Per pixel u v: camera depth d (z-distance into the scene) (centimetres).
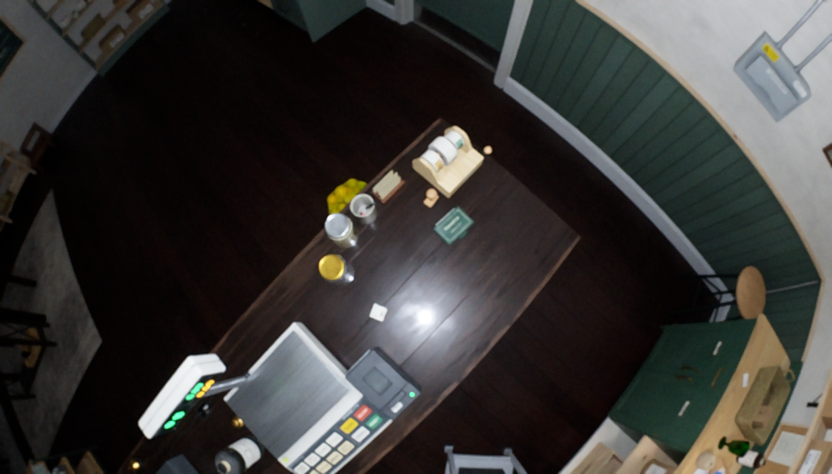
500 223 109.5
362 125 222.4
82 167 226.4
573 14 135.8
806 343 84.7
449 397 181.3
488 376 183.7
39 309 191.3
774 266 124.9
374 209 104.6
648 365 165.8
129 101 241.4
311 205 209.5
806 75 56.2
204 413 97.5
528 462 169.7
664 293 191.5
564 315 190.8
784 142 84.5
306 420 84.7
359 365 87.7
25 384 155.4
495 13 186.5
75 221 212.6
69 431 163.8
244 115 228.1
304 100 229.1
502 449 167.5
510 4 170.7
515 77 208.7
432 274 106.0
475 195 111.9
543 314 191.3
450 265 106.6
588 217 204.9
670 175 163.4
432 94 227.6
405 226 109.8
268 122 225.5
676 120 134.3
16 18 107.2
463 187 112.6
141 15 247.6
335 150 218.3
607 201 207.4
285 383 87.3
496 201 111.3
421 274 106.1
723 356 110.2
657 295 191.4
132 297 196.0
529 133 219.5
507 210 110.6
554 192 209.1
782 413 76.7
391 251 108.0
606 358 183.4
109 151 228.2
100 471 145.2
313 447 84.8
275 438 83.2
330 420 86.6
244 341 101.4
